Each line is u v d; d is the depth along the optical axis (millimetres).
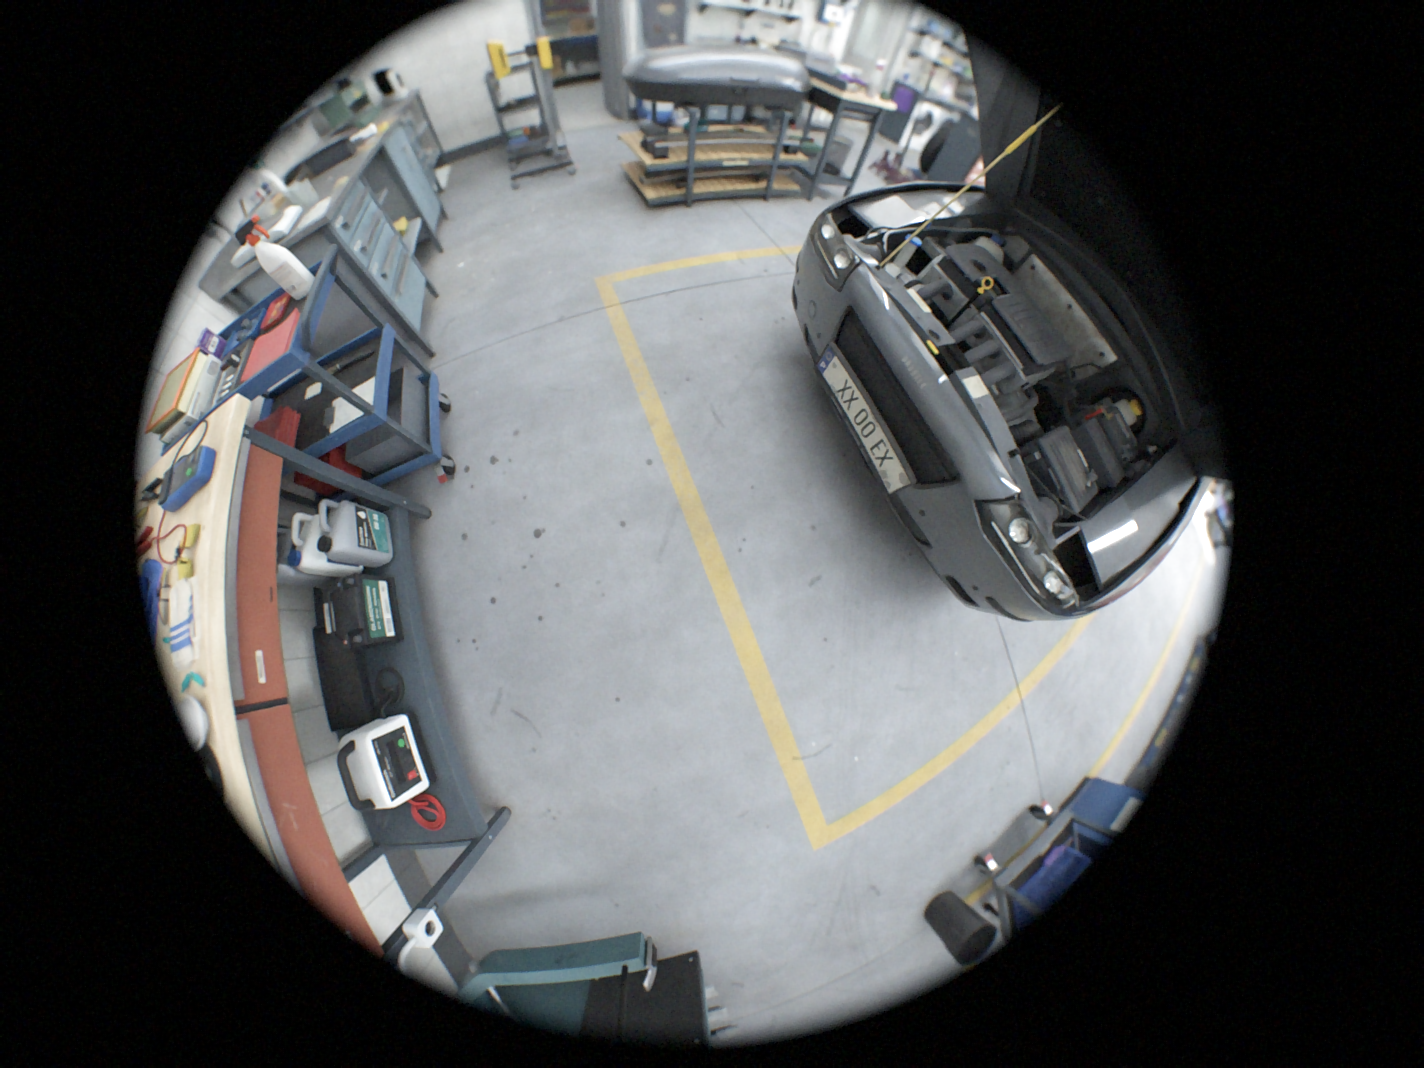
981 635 1182
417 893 685
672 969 618
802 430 1440
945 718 1073
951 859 854
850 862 886
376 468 1065
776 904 829
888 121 2965
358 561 854
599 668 1119
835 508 1336
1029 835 847
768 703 1101
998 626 1194
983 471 654
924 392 724
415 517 1248
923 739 1048
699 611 1196
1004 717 1061
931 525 860
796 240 1916
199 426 389
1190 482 503
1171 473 527
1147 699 1018
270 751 317
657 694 1100
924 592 1239
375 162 1079
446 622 1129
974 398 682
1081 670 1111
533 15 1414
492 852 854
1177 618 1183
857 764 1025
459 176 2267
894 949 706
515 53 1216
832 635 1181
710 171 1914
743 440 1411
